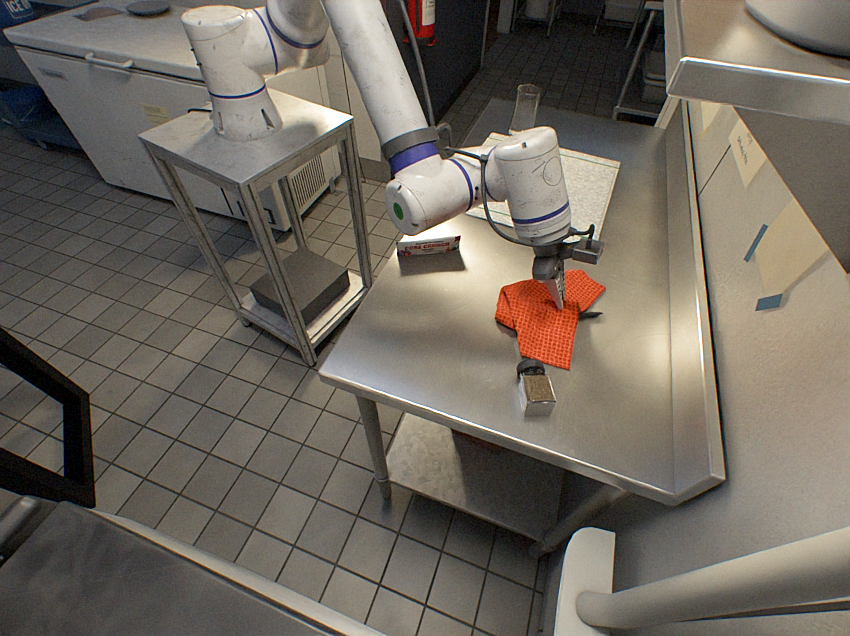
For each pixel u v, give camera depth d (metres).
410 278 0.884
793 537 0.406
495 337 0.787
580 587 0.707
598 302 0.853
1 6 2.237
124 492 1.409
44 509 0.363
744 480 0.502
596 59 4.245
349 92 2.291
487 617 1.212
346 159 1.385
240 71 1.062
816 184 0.375
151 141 1.158
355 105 2.337
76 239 2.239
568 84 3.802
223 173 1.063
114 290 2.006
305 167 2.230
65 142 2.606
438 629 1.191
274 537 1.333
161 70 1.712
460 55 3.282
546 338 0.775
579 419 0.682
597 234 0.990
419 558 1.305
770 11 0.300
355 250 2.242
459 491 1.222
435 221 0.681
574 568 0.727
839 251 0.410
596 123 1.382
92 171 2.669
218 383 1.691
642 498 0.769
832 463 0.387
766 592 0.326
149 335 1.838
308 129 1.228
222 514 1.373
